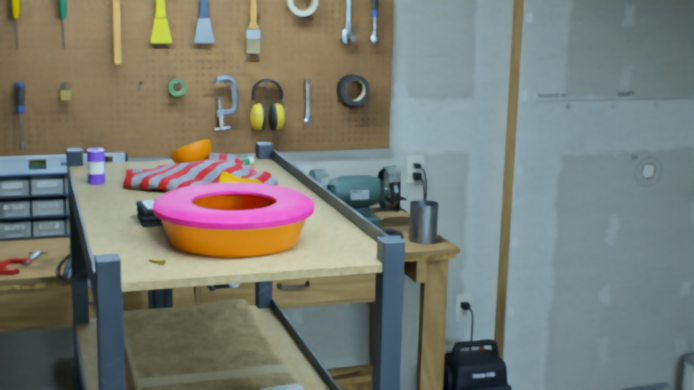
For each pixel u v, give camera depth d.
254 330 1.882
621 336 4.384
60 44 3.487
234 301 1.973
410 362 4.214
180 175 1.702
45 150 3.551
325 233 1.468
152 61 3.594
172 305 2.977
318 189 1.698
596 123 4.110
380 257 1.332
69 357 3.769
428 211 3.473
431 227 3.491
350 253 1.370
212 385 1.637
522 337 4.231
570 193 4.146
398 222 3.788
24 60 3.463
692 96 4.221
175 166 1.734
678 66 4.168
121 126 3.612
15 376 3.723
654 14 4.079
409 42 3.899
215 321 1.905
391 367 1.361
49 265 3.166
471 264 4.199
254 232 1.320
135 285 1.232
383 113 3.904
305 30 3.737
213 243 1.324
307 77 3.780
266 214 1.323
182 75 3.663
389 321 1.344
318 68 3.785
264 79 3.683
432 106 3.987
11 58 3.448
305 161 3.878
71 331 3.749
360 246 1.405
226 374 1.684
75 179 1.786
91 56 3.527
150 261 1.313
